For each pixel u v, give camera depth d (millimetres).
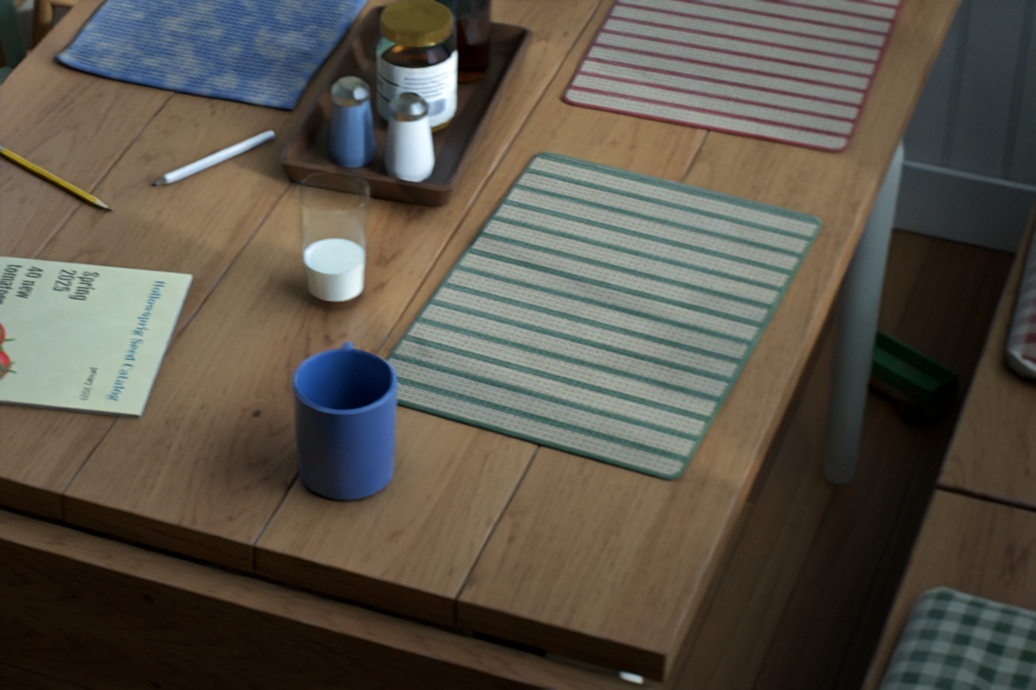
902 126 2648
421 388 2325
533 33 2789
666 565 2137
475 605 2111
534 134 2638
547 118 2660
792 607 3157
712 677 3071
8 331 2409
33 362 2372
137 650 2252
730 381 2315
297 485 2233
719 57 2734
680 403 2295
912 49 2737
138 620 2231
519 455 2252
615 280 2438
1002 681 2362
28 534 2246
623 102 2674
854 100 2661
